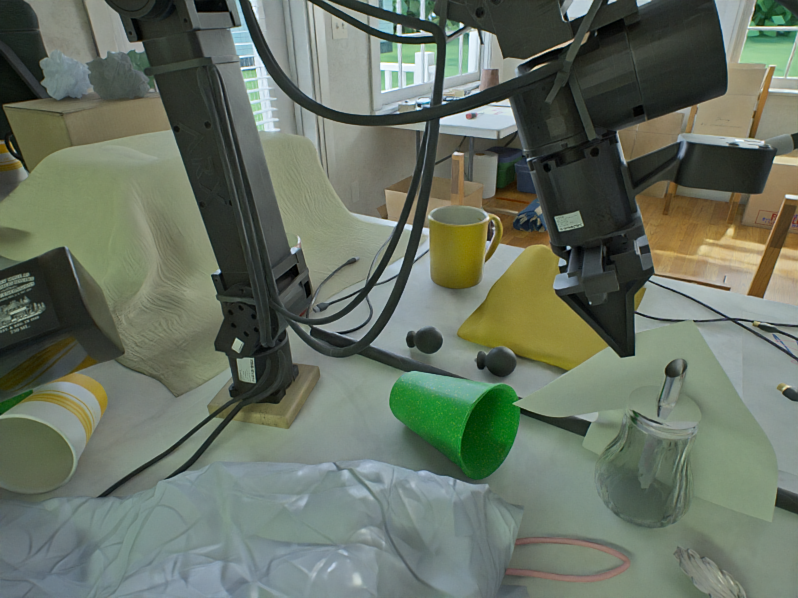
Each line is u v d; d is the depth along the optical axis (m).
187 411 0.535
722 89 0.280
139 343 0.643
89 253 0.802
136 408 0.540
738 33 3.428
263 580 0.273
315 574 0.273
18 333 0.415
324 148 2.661
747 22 3.398
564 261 0.383
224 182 0.410
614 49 0.282
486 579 0.328
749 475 0.423
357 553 0.298
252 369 0.498
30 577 0.318
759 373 0.576
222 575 0.286
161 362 0.608
